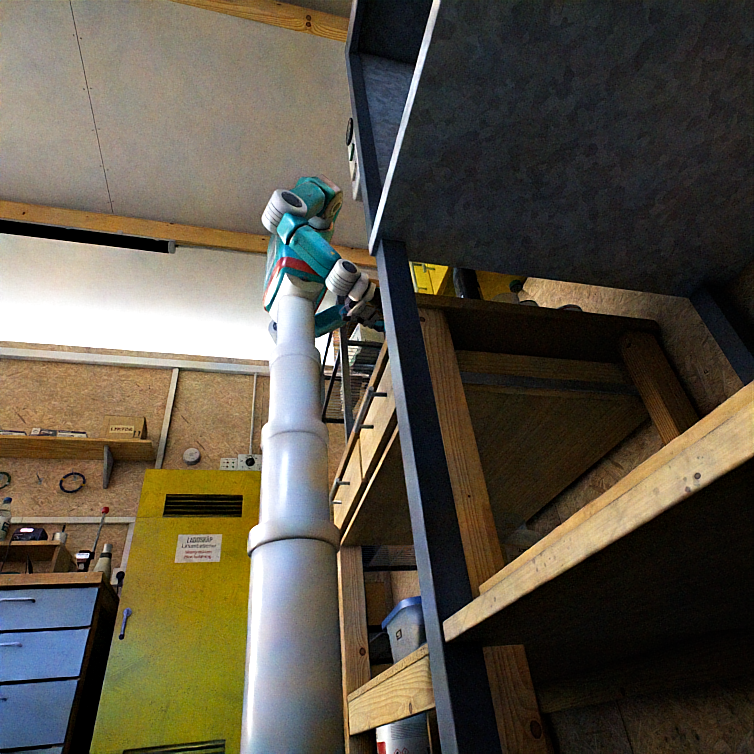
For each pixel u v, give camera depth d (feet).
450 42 1.911
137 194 9.031
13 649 6.129
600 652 3.236
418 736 4.751
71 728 5.942
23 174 8.539
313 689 2.333
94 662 7.054
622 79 2.083
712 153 2.399
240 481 8.626
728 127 2.301
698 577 1.124
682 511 0.756
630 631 1.667
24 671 6.030
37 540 8.198
